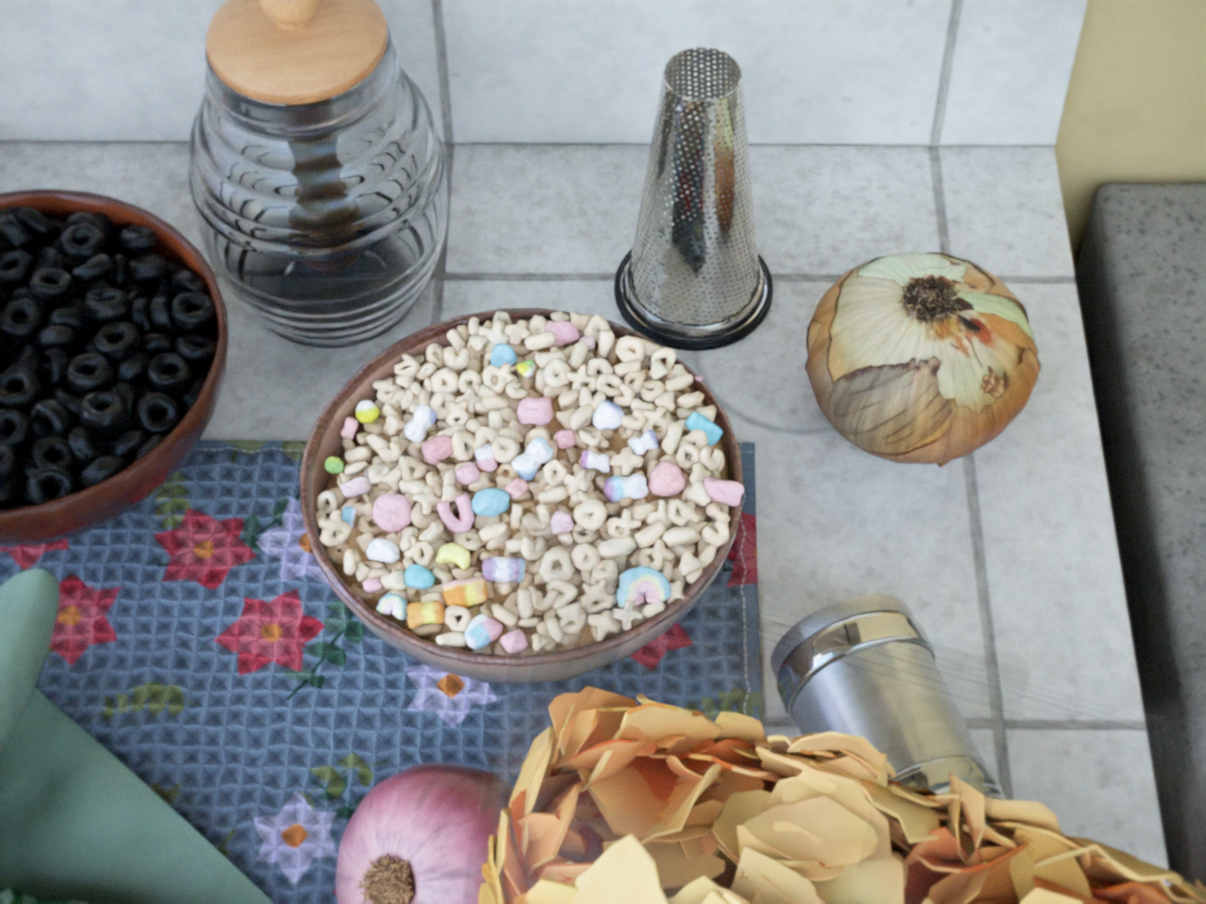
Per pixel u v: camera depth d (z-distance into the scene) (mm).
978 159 892
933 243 864
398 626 678
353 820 654
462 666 676
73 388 762
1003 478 794
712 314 825
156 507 786
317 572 769
